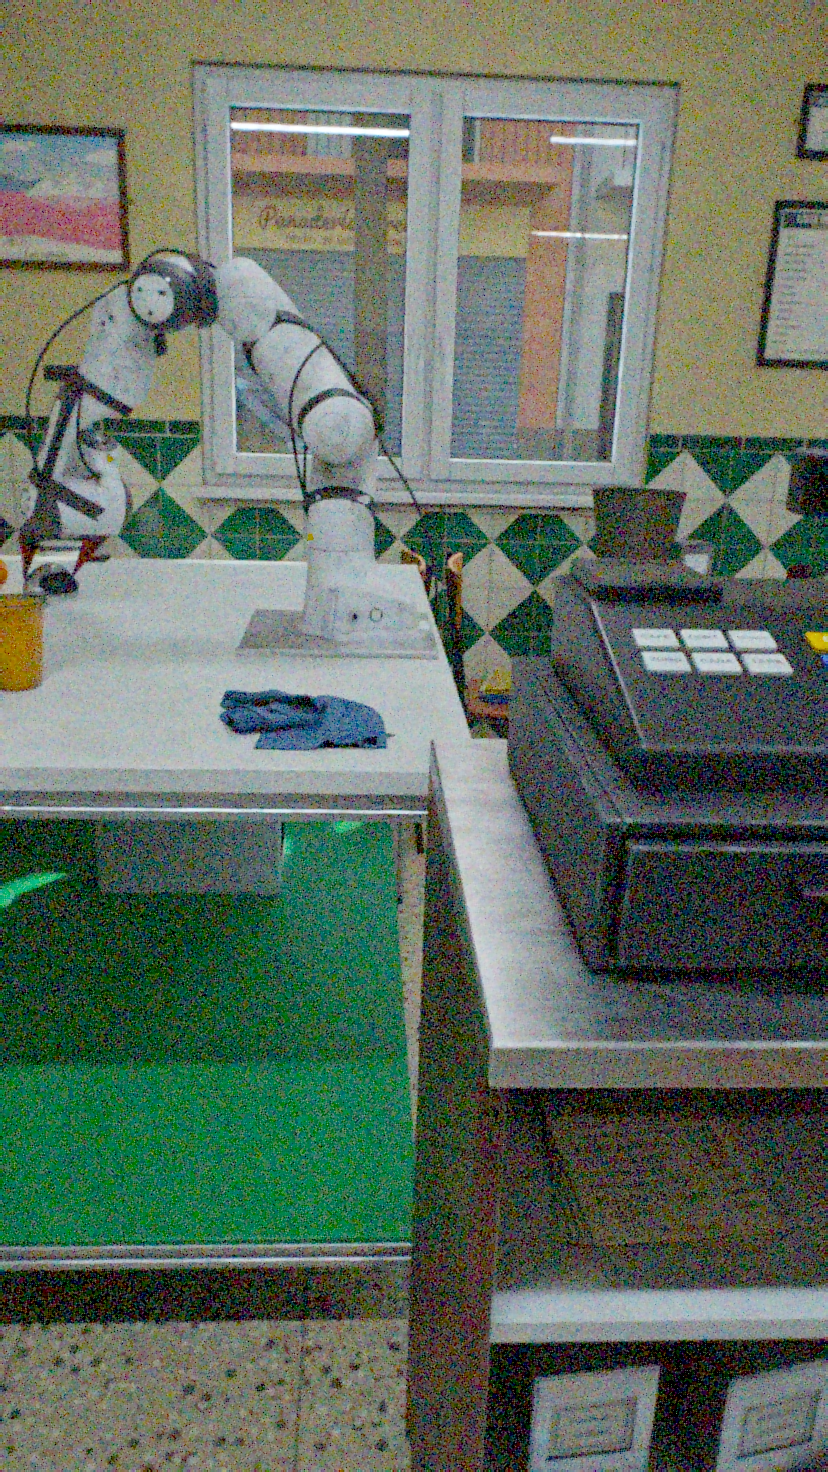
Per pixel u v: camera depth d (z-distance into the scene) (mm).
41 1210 1451
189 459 3364
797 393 3383
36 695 1454
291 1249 1423
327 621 1777
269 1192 1495
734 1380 862
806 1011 639
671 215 3209
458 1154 761
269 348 1669
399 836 2795
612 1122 912
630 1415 889
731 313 3301
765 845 638
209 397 3343
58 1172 1521
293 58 3042
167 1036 1844
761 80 3109
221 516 3422
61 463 1794
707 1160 871
